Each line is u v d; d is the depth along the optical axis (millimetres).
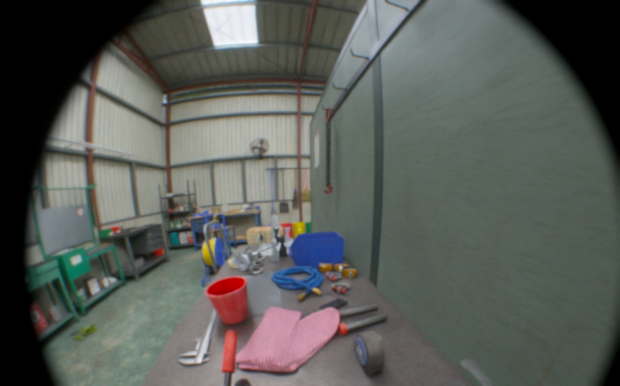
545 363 138
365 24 434
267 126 4431
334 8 2091
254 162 4648
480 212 247
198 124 3921
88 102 1255
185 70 2937
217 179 4506
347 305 537
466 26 157
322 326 435
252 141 4177
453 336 311
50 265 876
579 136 88
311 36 2801
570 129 95
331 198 1148
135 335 1272
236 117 4147
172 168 4058
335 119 918
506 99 158
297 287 626
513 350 188
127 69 1806
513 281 198
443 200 323
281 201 5033
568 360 110
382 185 545
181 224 4333
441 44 219
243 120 4211
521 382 165
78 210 1486
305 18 2301
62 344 813
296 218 5270
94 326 1204
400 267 493
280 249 951
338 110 853
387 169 506
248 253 897
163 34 1769
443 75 245
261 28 2398
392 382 285
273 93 4126
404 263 473
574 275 117
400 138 422
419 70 297
